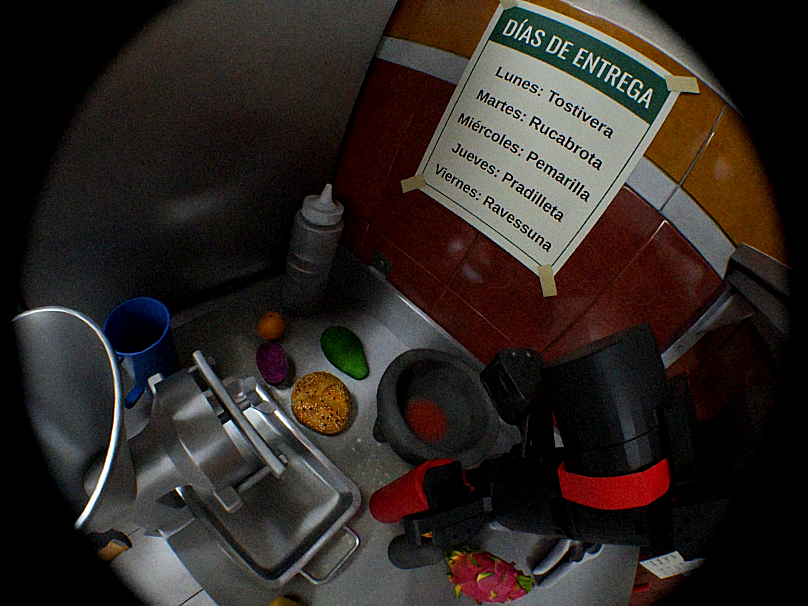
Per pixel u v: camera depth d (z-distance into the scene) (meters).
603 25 0.197
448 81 0.359
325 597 0.240
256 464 0.331
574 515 0.108
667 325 0.307
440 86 0.368
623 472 0.087
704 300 0.260
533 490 0.137
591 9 0.195
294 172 0.450
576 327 0.397
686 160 0.219
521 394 0.160
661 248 0.282
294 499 0.320
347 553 0.270
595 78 0.243
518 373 0.174
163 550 0.591
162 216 0.303
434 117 0.397
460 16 0.293
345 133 0.504
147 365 0.269
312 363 0.485
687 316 0.283
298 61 0.295
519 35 0.266
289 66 0.292
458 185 0.423
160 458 0.158
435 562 0.242
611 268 0.336
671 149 0.226
